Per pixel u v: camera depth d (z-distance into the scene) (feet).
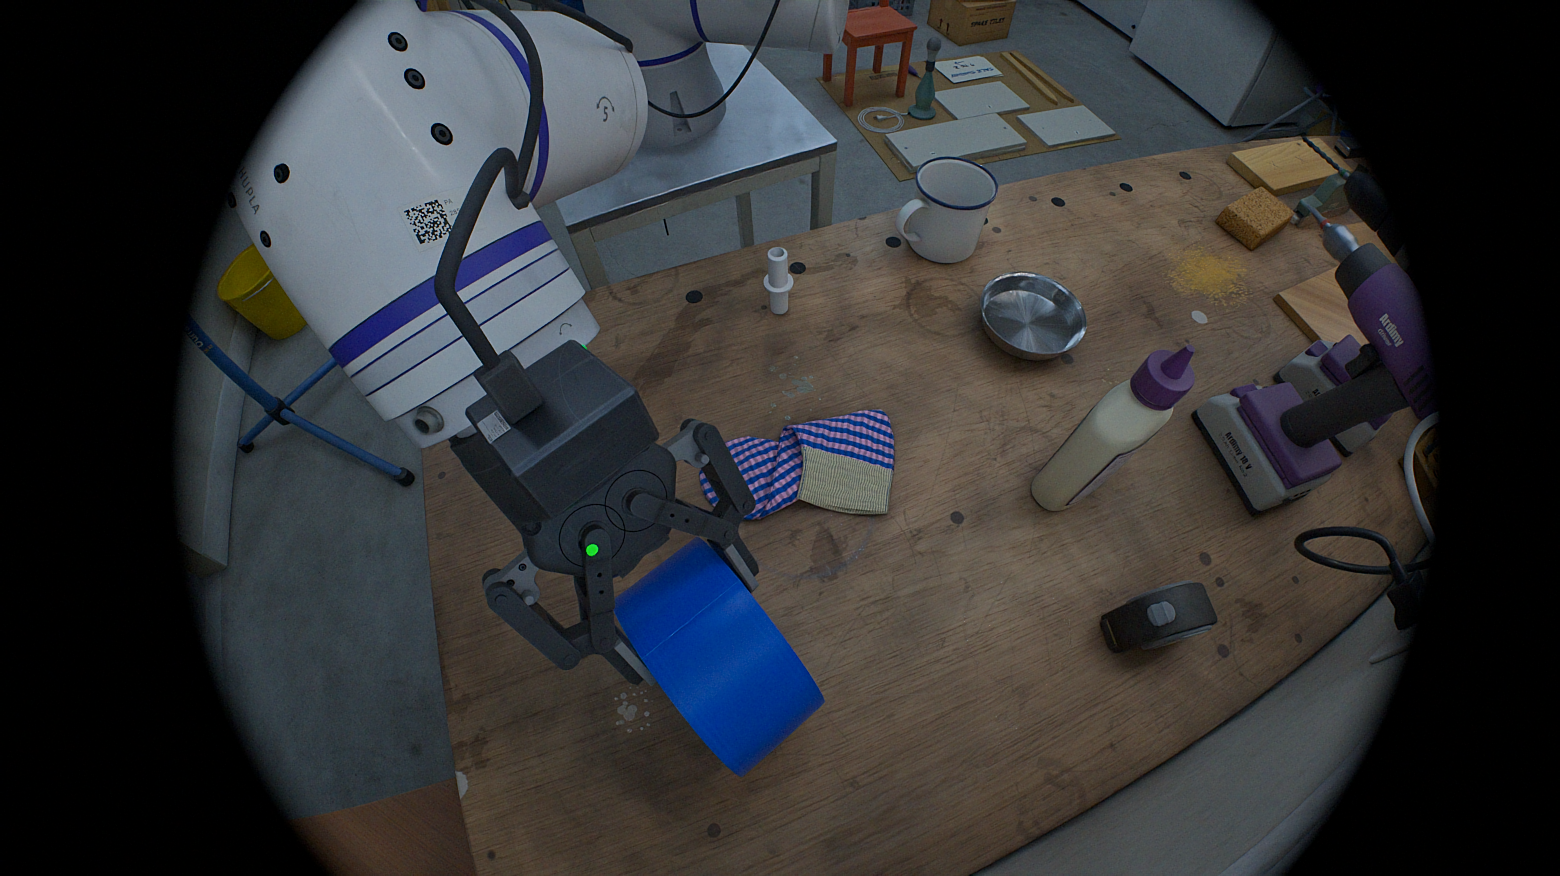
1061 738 1.278
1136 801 1.134
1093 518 1.552
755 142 2.571
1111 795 1.259
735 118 2.671
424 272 0.562
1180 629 1.195
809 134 2.609
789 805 1.209
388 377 0.598
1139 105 8.113
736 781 1.231
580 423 0.496
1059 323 1.846
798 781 1.233
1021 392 1.755
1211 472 1.629
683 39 2.216
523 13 0.780
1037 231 2.126
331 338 0.582
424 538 4.542
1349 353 1.601
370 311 0.556
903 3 9.095
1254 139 7.915
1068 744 1.271
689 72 2.373
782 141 2.577
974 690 1.332
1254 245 2.107
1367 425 1.551
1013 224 2.142
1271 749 0.980
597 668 1.342
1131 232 2.149
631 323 1.866
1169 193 2.293
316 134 0.471
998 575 1.471
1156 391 1.117
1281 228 2.180
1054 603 1.436
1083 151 7.360
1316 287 2.000
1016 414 1.715
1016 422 1.701
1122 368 1.811
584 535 0.834
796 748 1.267
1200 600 1.227
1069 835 1.139
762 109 2.714
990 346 1.842
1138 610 1.267
